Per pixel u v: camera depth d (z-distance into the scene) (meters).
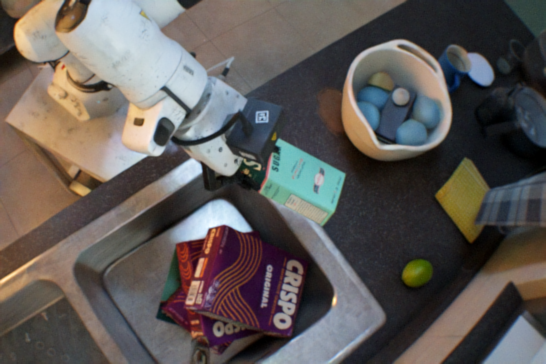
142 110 0.490
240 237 0.764
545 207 0.481
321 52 0.974
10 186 1.707
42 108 1.076
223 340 0.768
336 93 0.934
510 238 0.726
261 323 0.740
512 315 0.518
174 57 0.459
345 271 0.791
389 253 0.808
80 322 0.922
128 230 0.858
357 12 2.118
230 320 0.730
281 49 1.999
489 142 0.911
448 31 1.031
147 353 0.891
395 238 0.819
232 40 2.006
